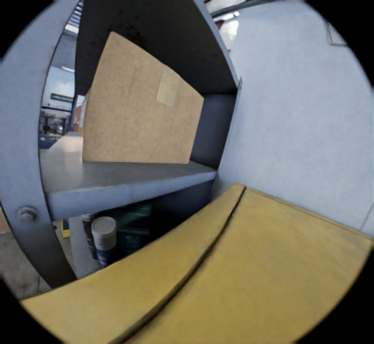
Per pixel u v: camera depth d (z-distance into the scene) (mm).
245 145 352
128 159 199
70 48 2736
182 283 50
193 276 55
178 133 273
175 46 181
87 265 239
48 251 58
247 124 342
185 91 241
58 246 65
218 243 86
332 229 113
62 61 3521
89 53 198
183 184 211
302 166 238
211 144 393
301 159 239
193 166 326
